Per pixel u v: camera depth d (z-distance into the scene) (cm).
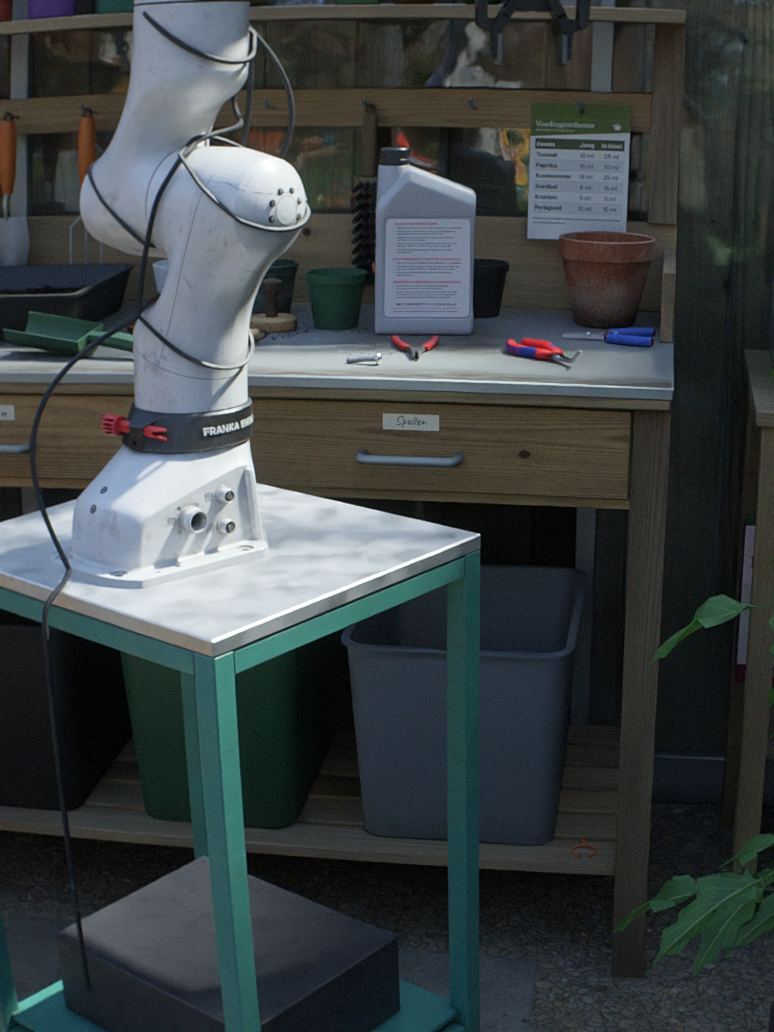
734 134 247.9
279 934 173.3
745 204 251.5
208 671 133.1
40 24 223.9
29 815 227.6
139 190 142.1
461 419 200.0
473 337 224.4
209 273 141.7
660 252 246.1
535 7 183.9
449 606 163.4
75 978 169.7
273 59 150.3
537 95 238.6
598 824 235.1
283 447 201.9
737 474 266.0
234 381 149.6
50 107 240.5
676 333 258.7
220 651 132.9
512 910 243.0
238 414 150.5
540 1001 219.2
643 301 248.7
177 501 146.3
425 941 233.3
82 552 147.0
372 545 157.3
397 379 197.3
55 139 250.8
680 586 272.6
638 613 208.3
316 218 245.9
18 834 255.7
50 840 254.7
